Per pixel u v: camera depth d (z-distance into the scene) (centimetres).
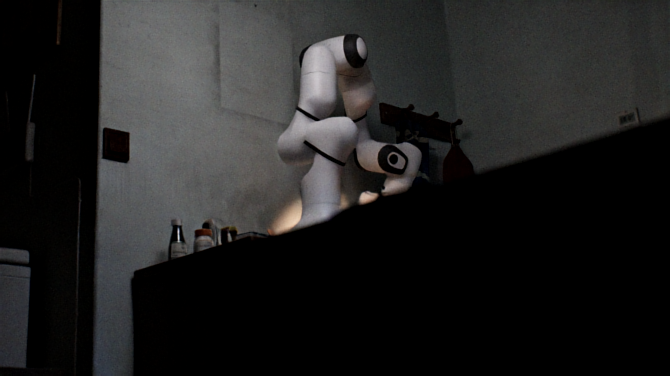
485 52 399.3
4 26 333.6
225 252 246.4
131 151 285.6
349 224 81.2
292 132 292.7
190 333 251.0
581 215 69.2
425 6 410.1
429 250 78.0
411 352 77.9
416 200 77.7
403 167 326.4
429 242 78.2
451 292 75.6
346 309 82.9
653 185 65.9
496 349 72.3
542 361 69.2
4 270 276.0
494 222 74.2
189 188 296.0
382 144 327.0
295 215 322.9
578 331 68.1
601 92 357.6
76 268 273.0
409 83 386.8
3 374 251.1
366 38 376.5
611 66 357.0
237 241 244.1
